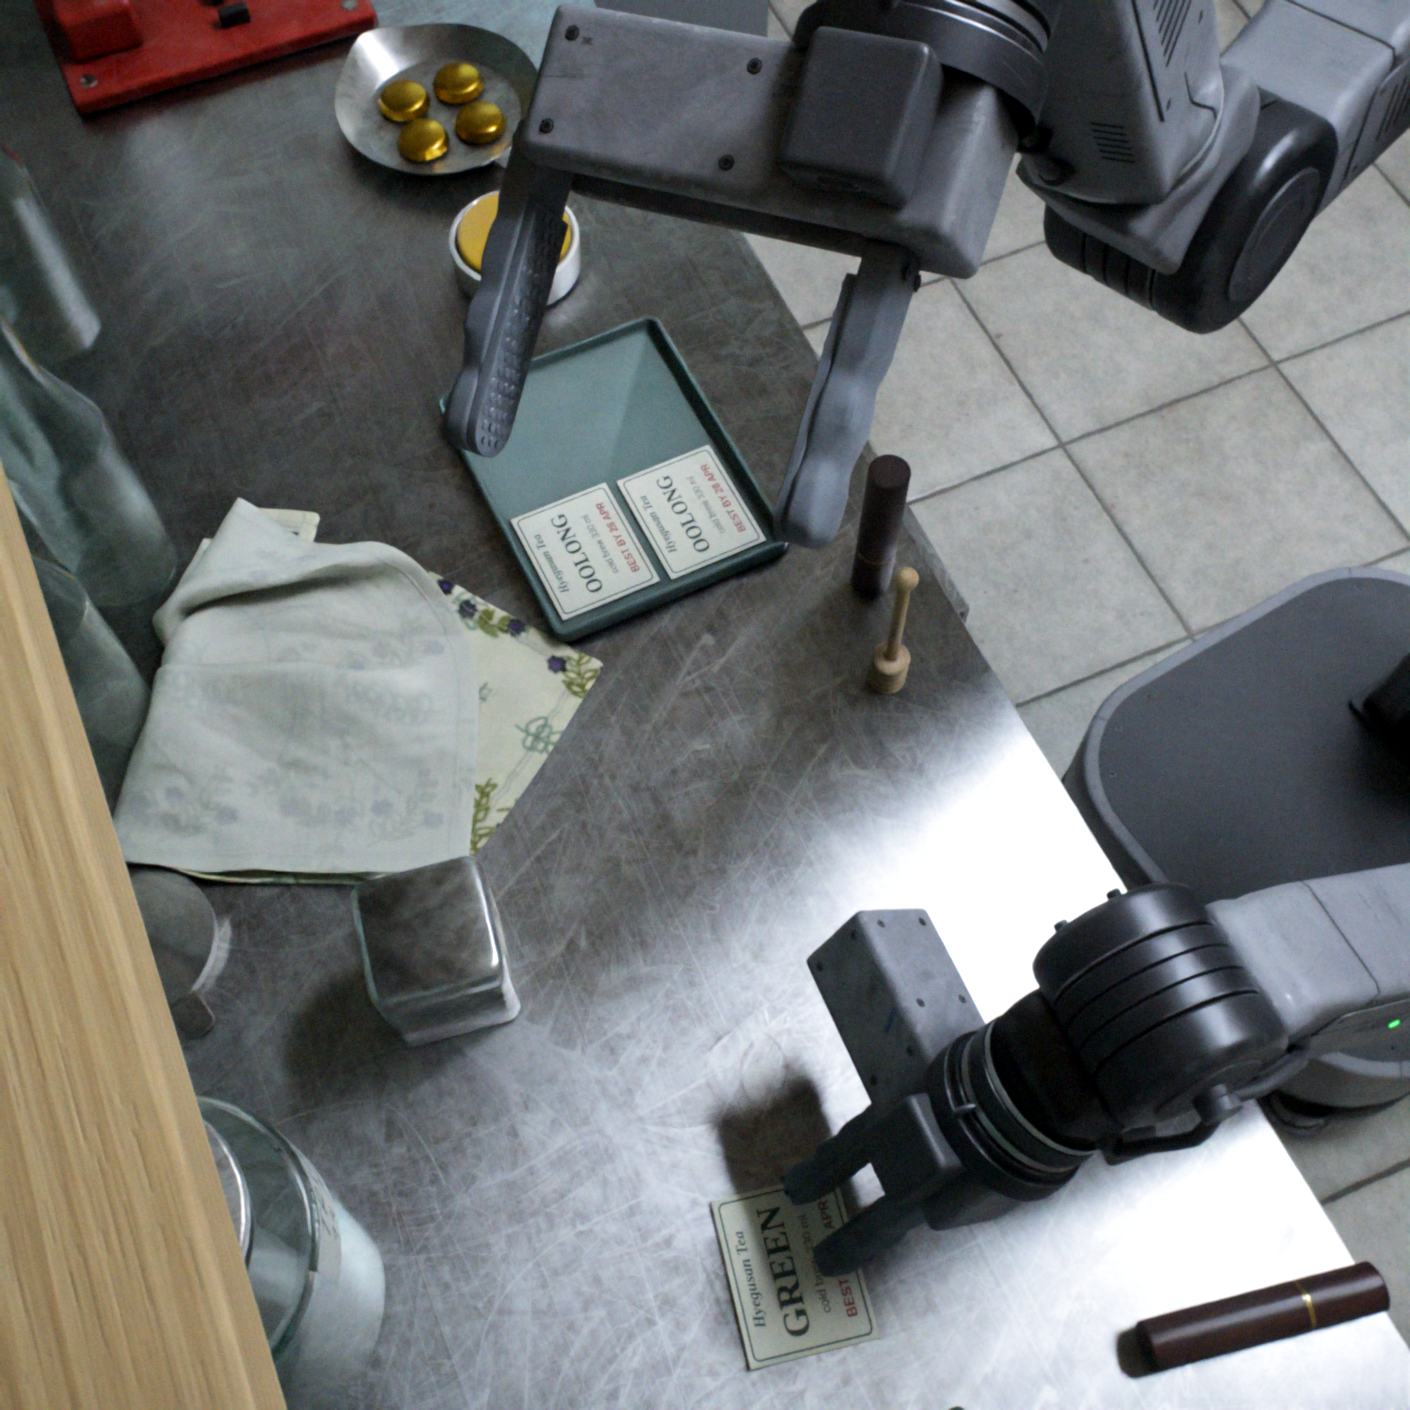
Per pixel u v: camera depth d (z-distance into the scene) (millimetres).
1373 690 1573
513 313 482
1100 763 1550
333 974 825
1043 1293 750
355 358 1005
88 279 1036
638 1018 812
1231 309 721
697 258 1037
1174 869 1500
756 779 870
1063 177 606
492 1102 794
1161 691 1584
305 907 841
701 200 483
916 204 425
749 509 944
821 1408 730
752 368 996
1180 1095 581
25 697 267
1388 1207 1612
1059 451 2029
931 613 915
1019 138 460
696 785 869
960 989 706
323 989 821
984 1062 638
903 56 405
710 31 447
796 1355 737
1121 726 1568
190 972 812
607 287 1027
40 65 1122
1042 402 2064
